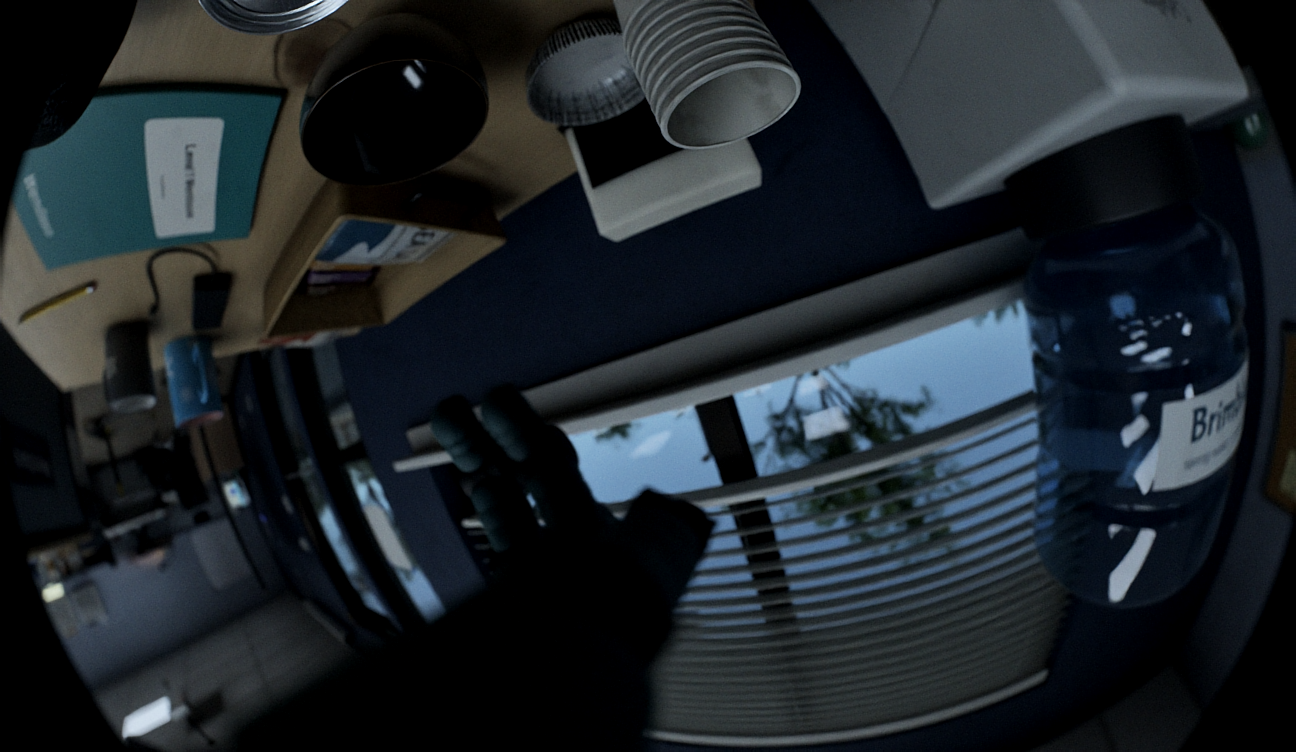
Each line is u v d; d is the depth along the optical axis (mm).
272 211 212
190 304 212
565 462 75
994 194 342
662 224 508
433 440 730
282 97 123
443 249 436
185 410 233
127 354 122
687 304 513
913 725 469
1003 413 396
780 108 165
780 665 580
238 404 1981
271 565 3041
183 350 241
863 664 518
